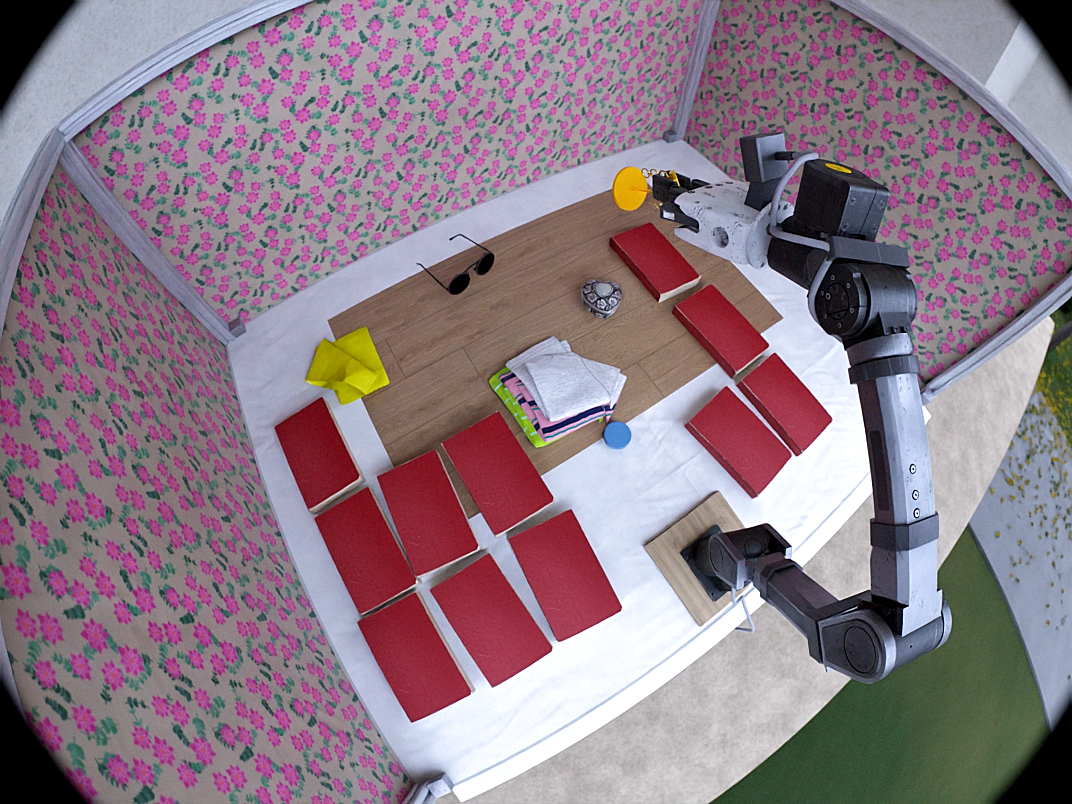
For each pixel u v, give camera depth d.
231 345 0.820
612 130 0.997
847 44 0.565
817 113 0.725
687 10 0.753
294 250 0.787
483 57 0.667
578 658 0.604
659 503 0.705
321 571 0.646
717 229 0.400
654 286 0.853
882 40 0.499
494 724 0.559
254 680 0.374
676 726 1.178
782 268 0.364
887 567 0.259
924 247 0.669
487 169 0.908
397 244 0.928
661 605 0.637
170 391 0.520
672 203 0.443
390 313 0.850
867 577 1.362
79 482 0.270
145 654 0.248
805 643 1.276
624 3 0.683
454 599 0.615
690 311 0.830
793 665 1.245
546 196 0.993
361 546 0.642
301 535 0.669
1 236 0.206
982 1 0.534
